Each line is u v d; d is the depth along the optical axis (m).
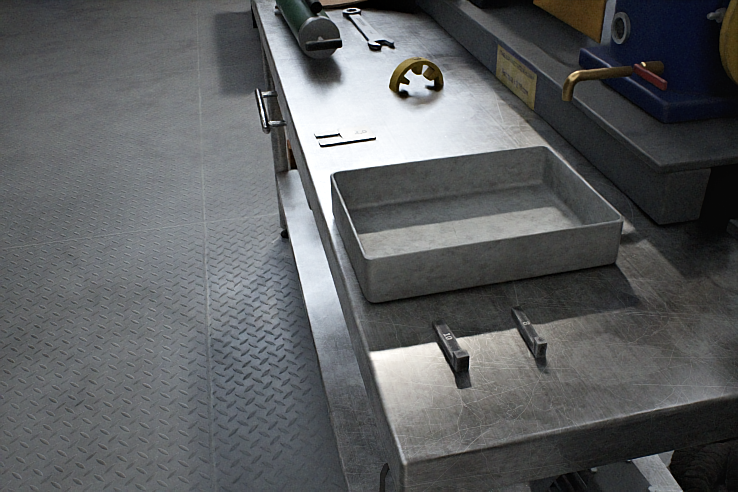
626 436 0.421
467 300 0.514
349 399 1.239
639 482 0.872
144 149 2.672
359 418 1.201
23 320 1.808
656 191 0.586
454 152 0.722
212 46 3.752
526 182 0.652
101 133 2.814
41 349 1.710
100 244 2.109
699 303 0.503
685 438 0.435
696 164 0.565
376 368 0.456
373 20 1.146
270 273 1.958
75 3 4.687
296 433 1.466
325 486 1.351
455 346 0.461
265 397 1.556
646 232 0.584
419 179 0.625
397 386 0.442
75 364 1.661
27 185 2.450
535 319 0.493
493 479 0.415
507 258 0.517
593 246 0.530
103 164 2.573
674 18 0.612
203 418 1.508
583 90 0.700
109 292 1.902
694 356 0.456
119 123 2.896
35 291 1.915
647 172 0.596
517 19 0.921
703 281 0.525
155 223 2.204
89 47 3.817
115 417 1.515
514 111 0.809
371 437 1.164
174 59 3.585
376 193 0.623
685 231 0.584
